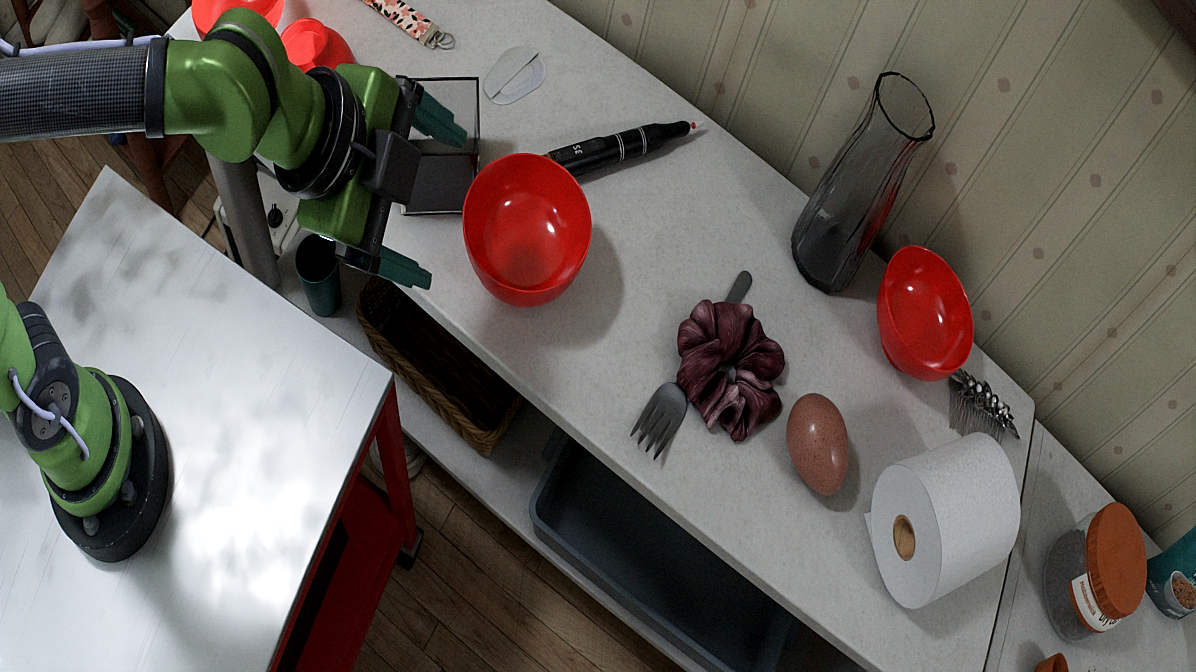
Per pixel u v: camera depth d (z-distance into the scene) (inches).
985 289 30.32
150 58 13.08
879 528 26.12
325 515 29.66
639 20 32.86
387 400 33.23
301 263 43.50
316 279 45.96
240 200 37.48
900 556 24.88
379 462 53.78
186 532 27.74
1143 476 29.73
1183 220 21.61
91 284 30.73
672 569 43.89
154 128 13.62
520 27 33.11
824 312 30.34
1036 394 31.74
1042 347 29.97
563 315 27.80
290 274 46.17
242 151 15.05
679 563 44.12
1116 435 29.65
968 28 23.84
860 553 26.44
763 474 26.93
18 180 56.87
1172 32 18.21
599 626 54.63
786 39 29.10
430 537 54.54
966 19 23.68
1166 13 17.31
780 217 31.80
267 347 31.90
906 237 31.49
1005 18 22.62
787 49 29.38
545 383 26.61
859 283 31.36
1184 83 18.83
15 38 59.41
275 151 16.38
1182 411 26.09
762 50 30.14
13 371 17.74
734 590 44.10
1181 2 16.68
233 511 28.68
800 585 25.52
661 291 29.07
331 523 30.43
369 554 44.70
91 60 12.40
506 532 55.97
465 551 54.73
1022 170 25.75
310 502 29.71
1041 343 29.88
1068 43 21.45
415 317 46.61
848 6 26.47
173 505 28.01
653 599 42.95
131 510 25.76
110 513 25.41
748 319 28.33
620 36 34.08
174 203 60.27
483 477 43.88
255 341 31.87
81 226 31.73
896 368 29.99
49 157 58.78
